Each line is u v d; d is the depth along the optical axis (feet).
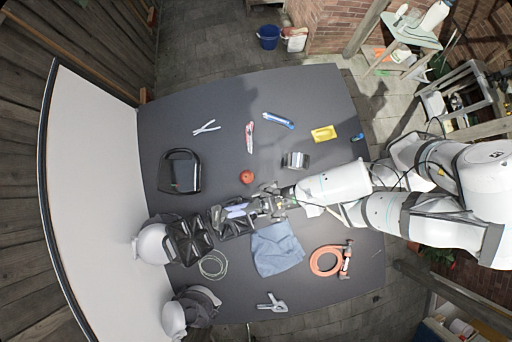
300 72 2.759
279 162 2.681
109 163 1.996
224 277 2.600
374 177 2.004
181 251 1.807
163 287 2.387
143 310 1.738
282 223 2.580
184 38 5.552
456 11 2.160
